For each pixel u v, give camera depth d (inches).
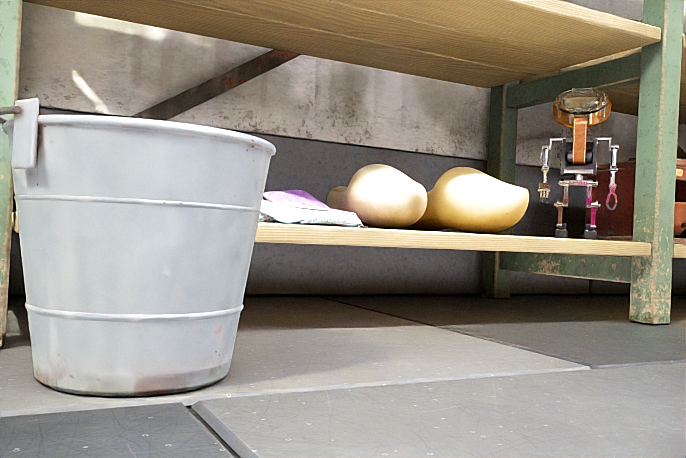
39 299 18.03
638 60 42.40
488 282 53.91
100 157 16.83
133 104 42.41
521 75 49.85
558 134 59.97
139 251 17.28
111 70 41.76
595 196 51.12
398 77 51.83
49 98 40.12
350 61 48.01
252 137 18.80
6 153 23.71
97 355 17.54
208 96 43.71
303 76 47.99
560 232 40.99
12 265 39.32
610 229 49.78
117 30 41.87
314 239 29.57
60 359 17.82
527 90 51.33
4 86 23.66
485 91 55.89
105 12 39.62
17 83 23.92
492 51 43.89
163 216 17.36
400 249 52.16
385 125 51.33
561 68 47.40
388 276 51.67
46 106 40.08
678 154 66.32
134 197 17.04
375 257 51.09
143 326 17.60
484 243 34.16
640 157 41.54
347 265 49.94
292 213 30.75
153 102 43.00
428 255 53.44
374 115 50.85
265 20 39.60
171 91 43.54
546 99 49.63
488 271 53.97
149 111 41.93
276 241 28.76
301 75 47.92
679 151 66.38
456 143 54.59
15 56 23.81
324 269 49.03
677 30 40.93
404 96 52.12
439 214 40.92
